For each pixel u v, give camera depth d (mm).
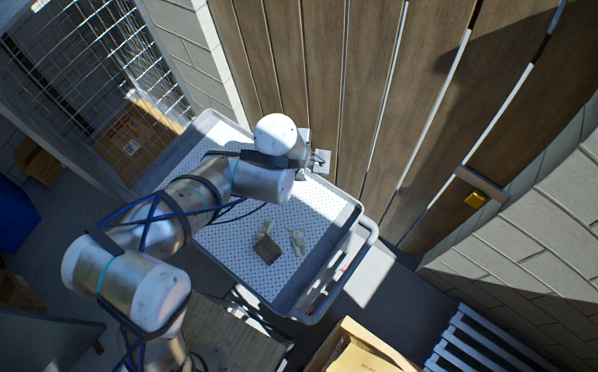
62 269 409
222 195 636
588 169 525
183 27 1242
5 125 1962
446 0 550
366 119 1051
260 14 960
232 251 1112
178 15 1184
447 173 980
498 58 568
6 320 1074
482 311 1527
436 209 1192
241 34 1129
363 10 707
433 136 895
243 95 1532
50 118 2288
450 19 578
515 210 803
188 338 1046
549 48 463
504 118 671
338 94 1043
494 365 1339
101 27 1964
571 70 455
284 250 1095
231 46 1232
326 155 889
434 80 735
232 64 1349
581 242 676
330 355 1216
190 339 1044
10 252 2020
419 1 593
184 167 1274
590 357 998
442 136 869
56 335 1421
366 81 904
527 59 519
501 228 909
